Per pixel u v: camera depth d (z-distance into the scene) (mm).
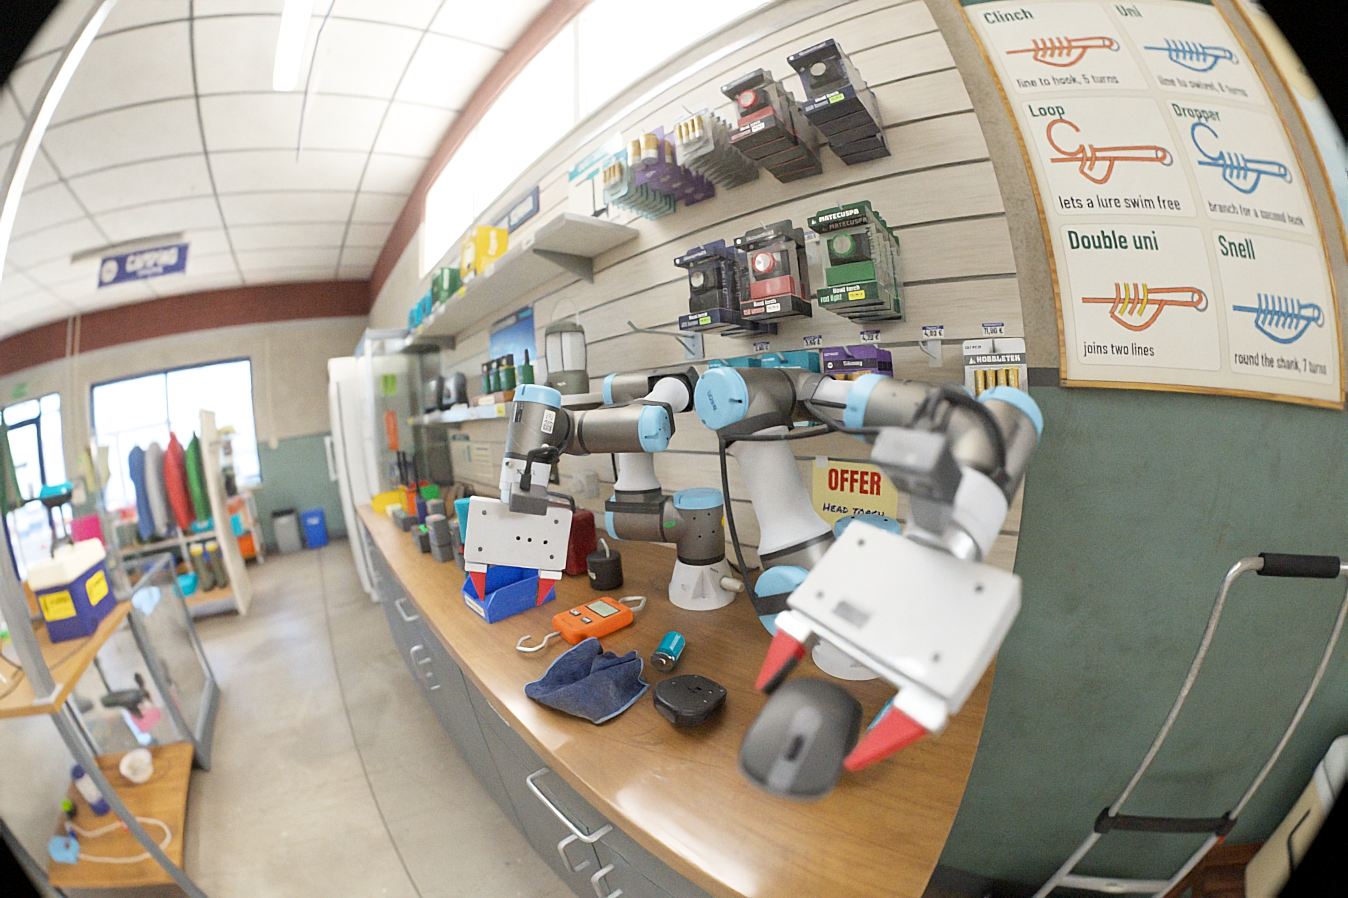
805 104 451
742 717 449
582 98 1135
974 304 513
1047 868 388
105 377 1904
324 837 746
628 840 373
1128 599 383
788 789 174
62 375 1371
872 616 227
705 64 725
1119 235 321
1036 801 459
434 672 1018
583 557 923
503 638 661
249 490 3455
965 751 311
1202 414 273
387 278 3350
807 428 763
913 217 546
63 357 1349
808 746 190
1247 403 200
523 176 1387
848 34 495
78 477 1657
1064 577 473
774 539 444
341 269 3754
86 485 1754
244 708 1233
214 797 668
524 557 528
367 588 2552
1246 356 188
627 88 935
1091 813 354
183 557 2780
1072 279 401
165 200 1220
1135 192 274
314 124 1442
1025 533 523
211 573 2828
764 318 615
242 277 2941
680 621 702
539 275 1223
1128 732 343
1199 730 217
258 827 655
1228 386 225
